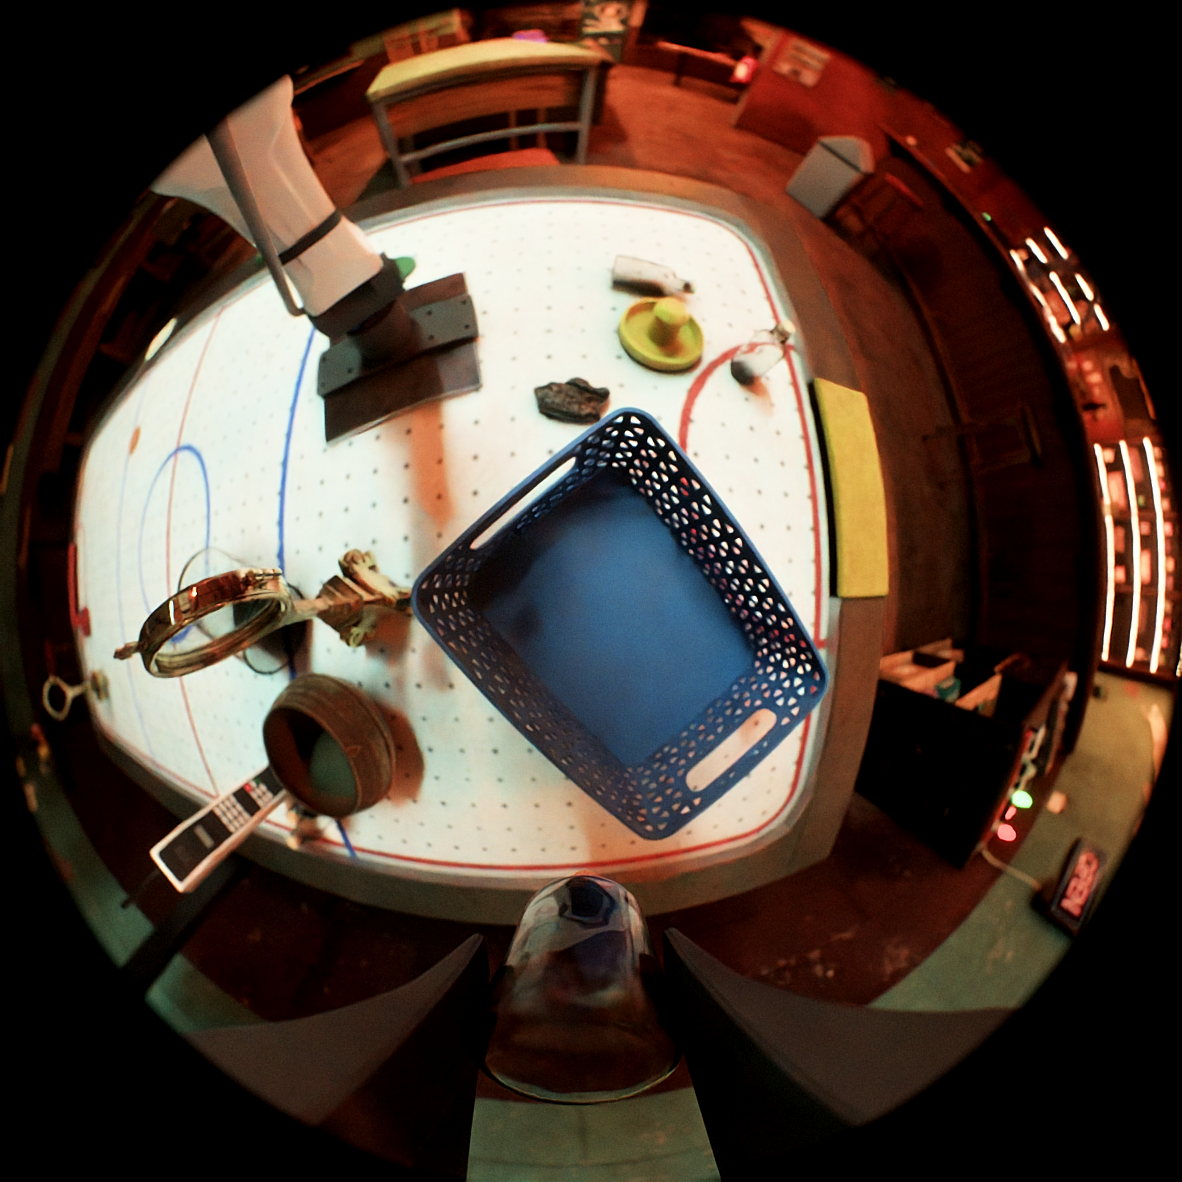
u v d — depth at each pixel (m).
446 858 0.335
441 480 0.303
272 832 0.308
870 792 0.909
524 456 0.308
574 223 0.283
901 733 0.818
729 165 0.949
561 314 0.297
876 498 0.317
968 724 0.535
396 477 0.299
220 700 0.292
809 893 0.606
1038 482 0.646
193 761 0.288
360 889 0.308
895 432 1.172
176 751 0.282
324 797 0.250
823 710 0.350
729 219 0.285
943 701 0.653
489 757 0.328
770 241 0.282
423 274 0.275
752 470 0.327
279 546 0.290
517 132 0.276
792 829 0.350
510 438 0.306
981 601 1.137
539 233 0.281
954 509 1.251
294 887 0.553
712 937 0.556
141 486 0.237
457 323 0.271
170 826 0.438
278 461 0.281
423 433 0.297
